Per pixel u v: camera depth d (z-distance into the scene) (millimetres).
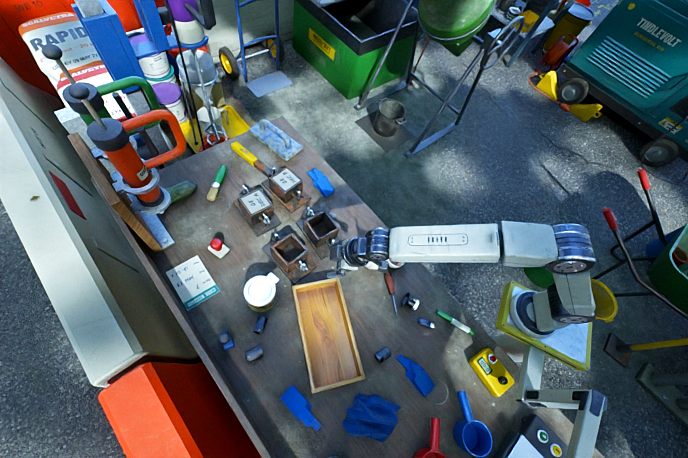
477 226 594
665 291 1815
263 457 729
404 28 2458
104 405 877
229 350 904
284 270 1030
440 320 1037
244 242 1063
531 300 913
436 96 2709
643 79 2650
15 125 1254
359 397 882
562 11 3129
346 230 1142
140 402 883
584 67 2910
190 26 1037
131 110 1497
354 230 1147
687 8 2295
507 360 1008
